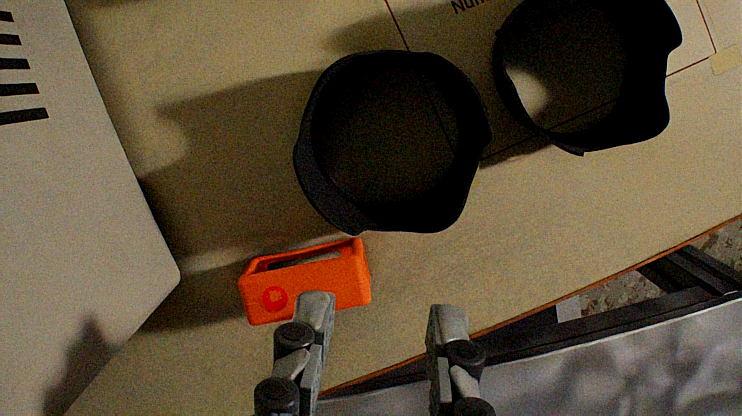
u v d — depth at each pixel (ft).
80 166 1.005
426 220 1.136
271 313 1.160
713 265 1.709
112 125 1.202
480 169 1.264
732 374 1.495
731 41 1.209
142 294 1.057
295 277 1.148
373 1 1.200
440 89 1.222
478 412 0.540
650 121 1.078
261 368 1.351
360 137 1.253
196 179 1.268
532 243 1.297
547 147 1.257
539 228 1.290
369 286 1.207
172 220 1.285
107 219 1.035
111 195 1.085
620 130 1.150
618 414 1.510
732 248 3.888
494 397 1.494
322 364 0.656
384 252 1.299
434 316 0.674
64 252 0.858
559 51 1.217
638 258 1.305
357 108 1.241
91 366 0.810
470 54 1.219
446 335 0.640
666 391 1.500
